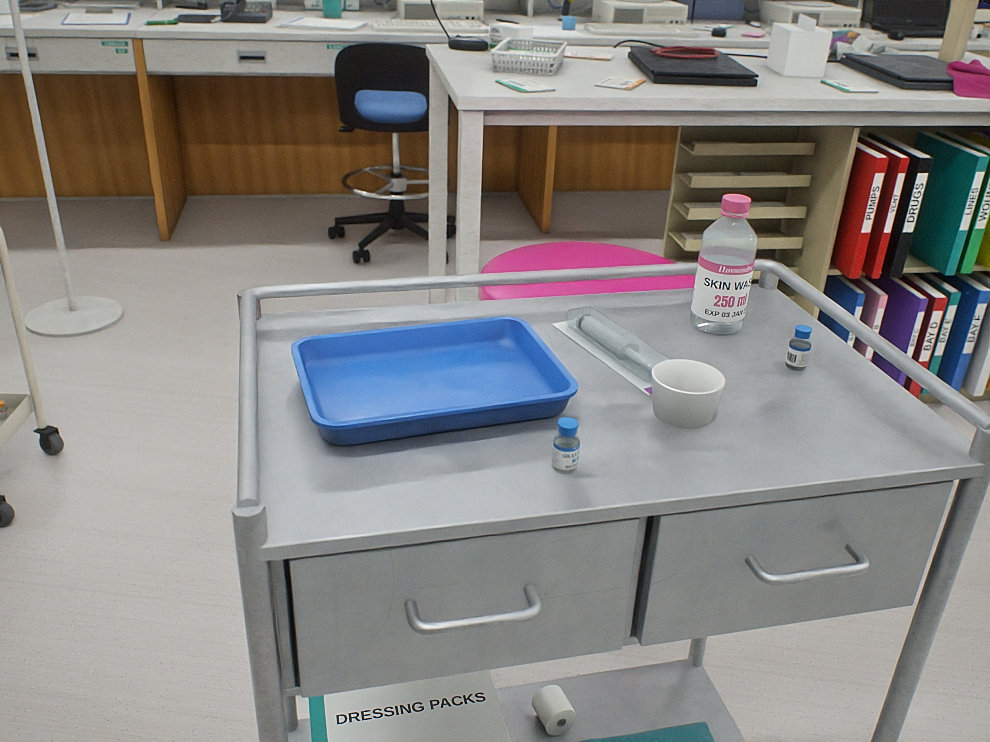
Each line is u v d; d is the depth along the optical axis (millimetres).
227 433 2418
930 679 1748
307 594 712
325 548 689
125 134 3969
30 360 2184
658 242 3867
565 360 960
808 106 2125
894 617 1895
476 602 757
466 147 2050
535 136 3948
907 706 961
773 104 2109
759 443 830
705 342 1012
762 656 1784
